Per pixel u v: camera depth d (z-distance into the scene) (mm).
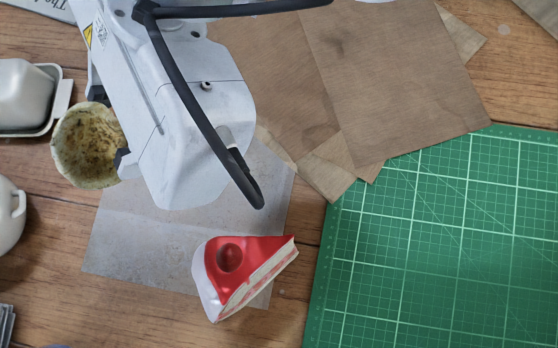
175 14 286
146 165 332
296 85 630
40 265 599
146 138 329
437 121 597
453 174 577
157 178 323
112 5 324
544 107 593
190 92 260
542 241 543
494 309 528
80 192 622
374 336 533
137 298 575
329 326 541
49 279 592
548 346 510
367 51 633
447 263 548
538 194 559
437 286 542
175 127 287
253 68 644
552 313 519
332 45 641
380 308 541
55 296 585
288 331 547
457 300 535
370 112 606
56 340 569
